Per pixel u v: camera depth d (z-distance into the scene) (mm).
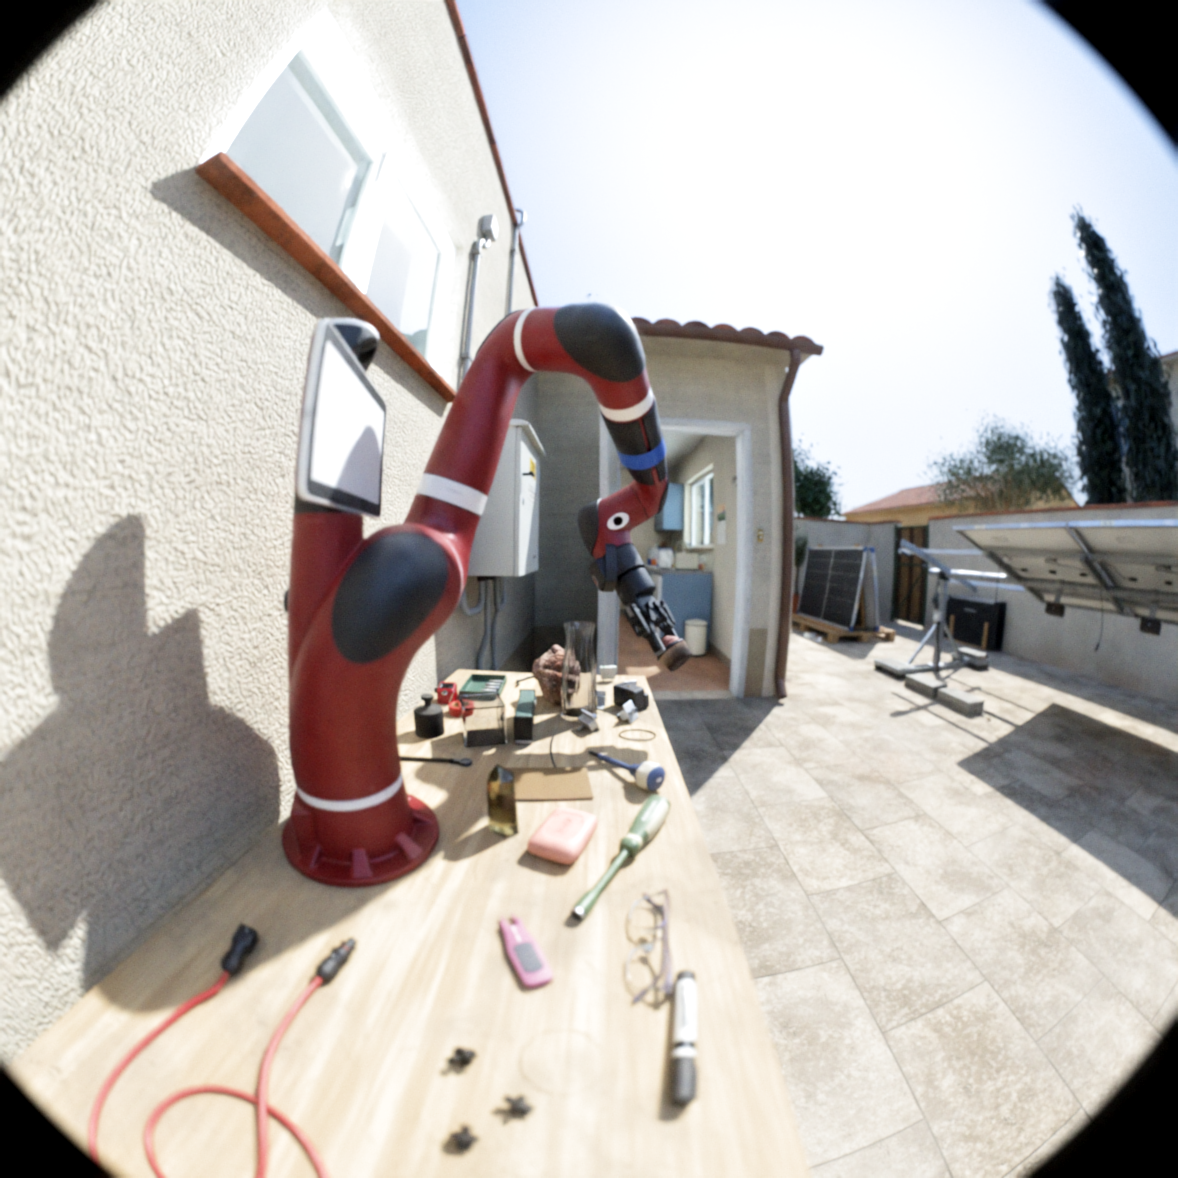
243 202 281
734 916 1010
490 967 271
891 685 3051
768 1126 96
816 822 1437
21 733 123
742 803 1671
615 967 275
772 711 2767
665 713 2846
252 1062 109
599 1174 80
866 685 3131
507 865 420
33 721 138
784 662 2960
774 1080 135
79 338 156
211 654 385
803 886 1082
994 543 2217
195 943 194
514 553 1382
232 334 362
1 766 92
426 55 505
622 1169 83
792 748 2162
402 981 239
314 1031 162
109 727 226
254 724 451
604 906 356
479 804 547
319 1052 144
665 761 685
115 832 200
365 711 374
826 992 635
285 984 197
